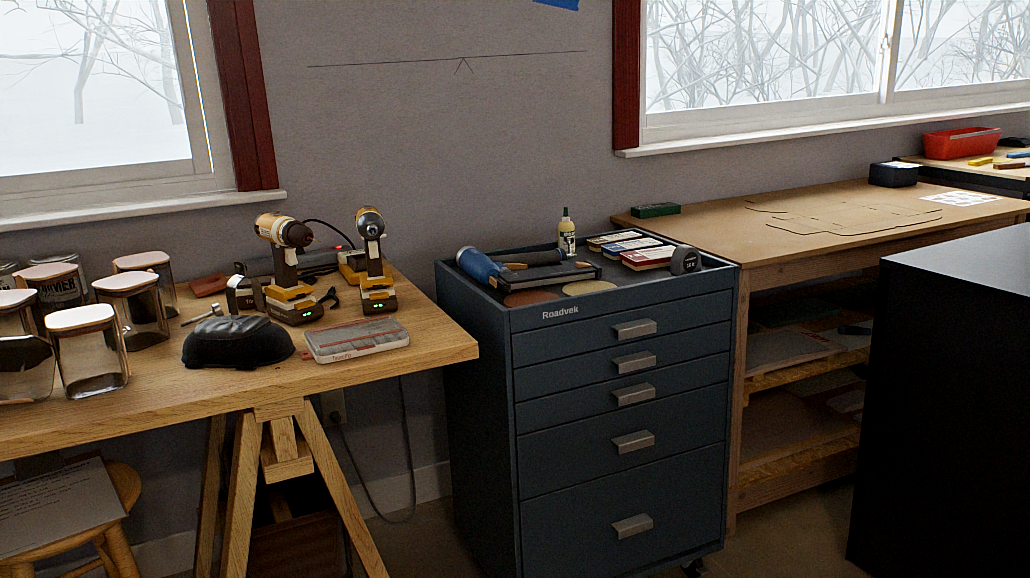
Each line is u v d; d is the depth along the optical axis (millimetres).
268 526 1612
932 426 1806
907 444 1877
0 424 1248
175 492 2145
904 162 2751
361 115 2070
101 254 1900
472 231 2302
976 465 1724
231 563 1483
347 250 2053
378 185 2143
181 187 1984
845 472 2413
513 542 1729
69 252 1802
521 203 2345
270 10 1906
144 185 1947
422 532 2334
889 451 1928
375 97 2072
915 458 1864
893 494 1942
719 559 2158
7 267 1712
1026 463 1622
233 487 1470
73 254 1782
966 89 3111
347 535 1720
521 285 1707
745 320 2038
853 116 2886
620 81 2349
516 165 2302
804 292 2845
